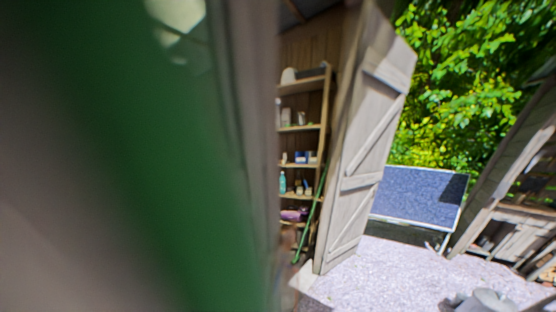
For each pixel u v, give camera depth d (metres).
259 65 0.448
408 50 1.023
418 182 2.443
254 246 0.153
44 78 0.051
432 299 1.815
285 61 1.437
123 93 0.059
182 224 0.100
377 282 2.066
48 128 0.074
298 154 1.818
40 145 0.076
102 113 0.059
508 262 2.335
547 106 1.389
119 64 0.054
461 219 2.510
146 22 0.053
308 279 2.138
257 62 0.443
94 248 0.120
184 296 0.126
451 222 2.176
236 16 0.344
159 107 0.068
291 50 1.361
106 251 0.123
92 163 0.069
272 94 0.534
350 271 2.247
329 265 2.159
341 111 1.071
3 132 0.072
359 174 1.505
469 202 2.377
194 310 0.137
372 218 3.777
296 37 1.283
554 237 1.821
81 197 0.097
